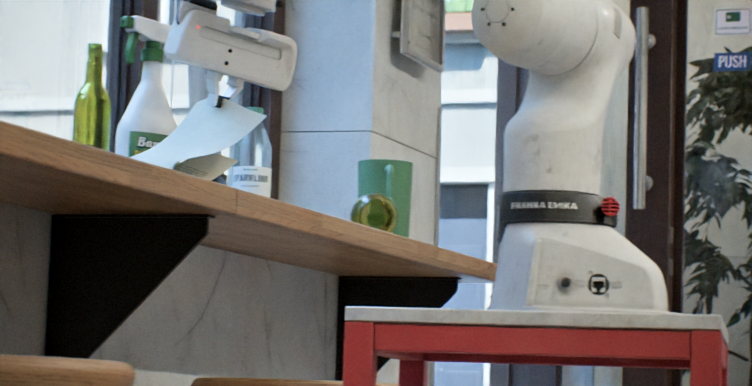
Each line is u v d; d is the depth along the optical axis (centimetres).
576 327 223.9
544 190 239.2
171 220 287.6
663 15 451.4
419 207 447.9
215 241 330.6
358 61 421.8
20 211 284.9
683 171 450.8
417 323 227.0
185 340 335.0
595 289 236.0
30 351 287.2
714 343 220.0
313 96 424.0
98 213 290.0
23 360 193.9
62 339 290.8
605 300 235.7
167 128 312.2
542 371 590.8
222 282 349.0
